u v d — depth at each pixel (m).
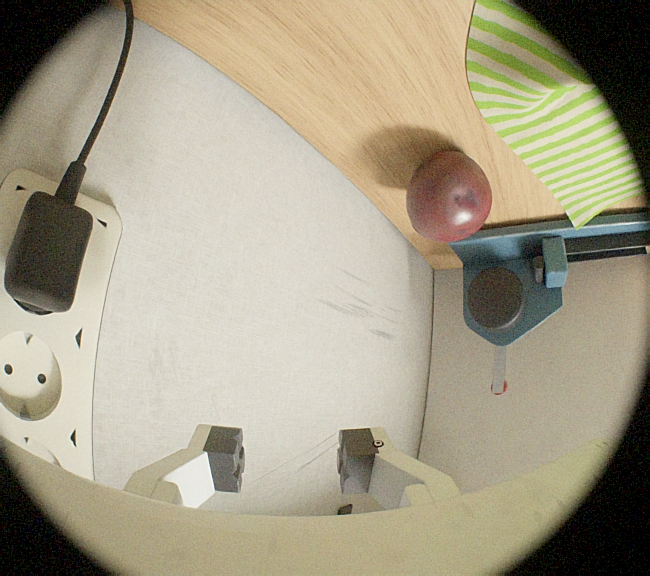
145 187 0.152
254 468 0.197
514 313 0.304
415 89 0.171
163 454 0.146
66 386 0.103
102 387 0.126
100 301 0.122
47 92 0.094
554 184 0.219
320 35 0.140
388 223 0.399
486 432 0.409
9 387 0.083
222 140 0.196
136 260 0.148
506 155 0.209
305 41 0.146
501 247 0.335
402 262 0.427
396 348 0.394
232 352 0.195
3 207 0.080
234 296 0.200
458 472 0.412
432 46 0.133
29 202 0.075
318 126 0.225
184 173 0.173
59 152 0.108
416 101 0.182
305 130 0.231
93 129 0.100
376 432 0.094
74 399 0.105
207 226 0.186
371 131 0.222
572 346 0.356
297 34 0.141
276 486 0.212
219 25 0.132
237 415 0.192
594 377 0.314
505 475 0.360
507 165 0.220
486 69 0.128
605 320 0.323
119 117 0.135
